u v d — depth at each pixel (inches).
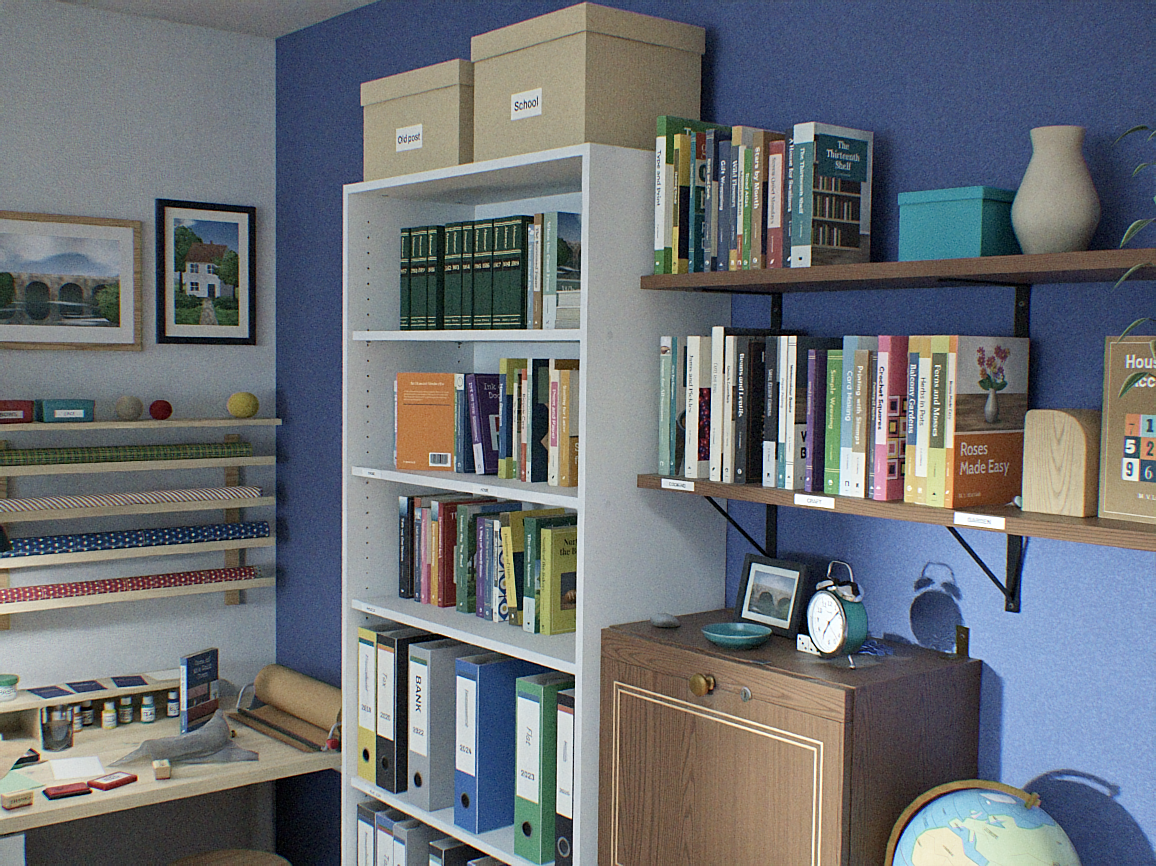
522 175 98.28
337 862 142.73
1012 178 78.44
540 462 100.46
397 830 109.40
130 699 137.29
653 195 90.78
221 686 148.37
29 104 132.26
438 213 116.52
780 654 81.62
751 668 78.54
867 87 86.28
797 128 80.62
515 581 102.78
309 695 133.77
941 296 82.44
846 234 82.03
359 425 112.89
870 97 86.12
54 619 136.65
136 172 139.22
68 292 135.23
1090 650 75.53
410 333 105.11
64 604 132.91
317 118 141.32
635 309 90.37
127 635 141.45
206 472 145.86
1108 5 73.59
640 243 90.31
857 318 87.45
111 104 137.23
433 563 110.84
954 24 81.16
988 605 80.53
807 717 75.36
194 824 147.34
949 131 81.65
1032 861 68.47
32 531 134.79
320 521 143.39
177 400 143.37
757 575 89.80
